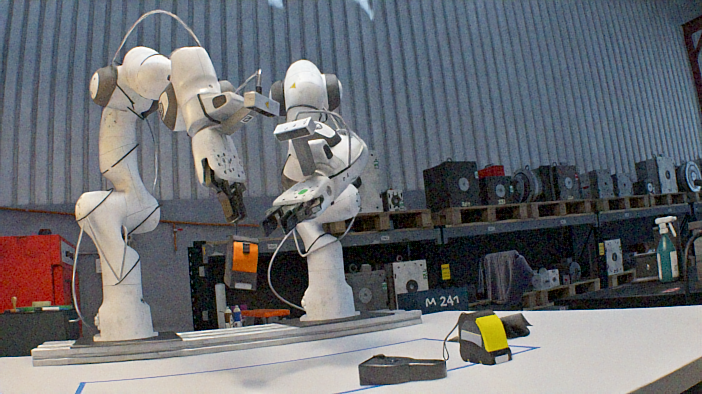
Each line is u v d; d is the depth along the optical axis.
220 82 1.158
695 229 1.505
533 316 1.393
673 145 7.964
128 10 4.889
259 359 1.178
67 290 3.486
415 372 0.788
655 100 7.941
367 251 5.325
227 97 0.988
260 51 5.373
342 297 1.592
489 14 6.712
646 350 0.713
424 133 6.020
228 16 5.298
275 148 5.289
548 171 5.735
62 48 4.572
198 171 0.975
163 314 4.547
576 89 7.139
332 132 1.208
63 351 1.180
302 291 4.996
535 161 6.574
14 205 4.165
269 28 5.496
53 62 4.552
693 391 0.600
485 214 5.252
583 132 7.041
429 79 6.179
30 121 4.362
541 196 5.711
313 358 1.131
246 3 5.400
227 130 1.006
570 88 7.089
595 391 0.562
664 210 6.456
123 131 1.405
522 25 6.925
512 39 6.804
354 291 4.645
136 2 4.934
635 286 1.945
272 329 1.521
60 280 3.307
